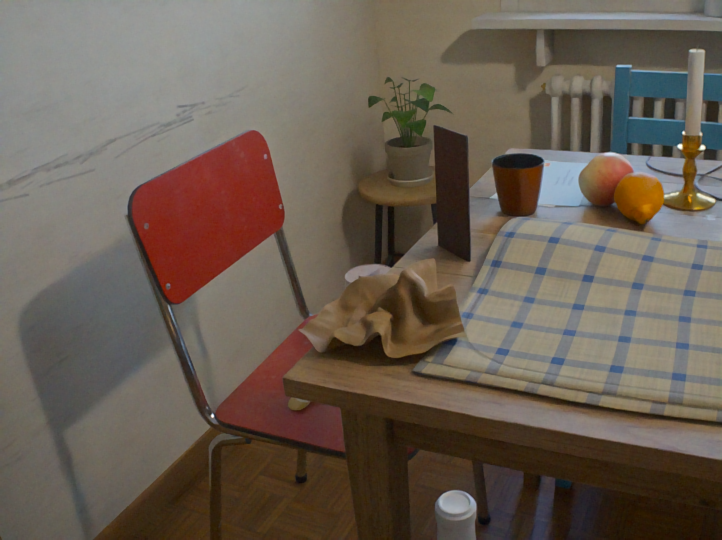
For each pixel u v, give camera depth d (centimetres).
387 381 77.8
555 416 69.9
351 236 248.0
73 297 144.5
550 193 123.5
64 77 136.7
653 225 108.5
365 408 76.8
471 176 254.3
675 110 206.8
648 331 80.4
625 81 170.5
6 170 127.5
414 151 219.9
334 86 227.9
